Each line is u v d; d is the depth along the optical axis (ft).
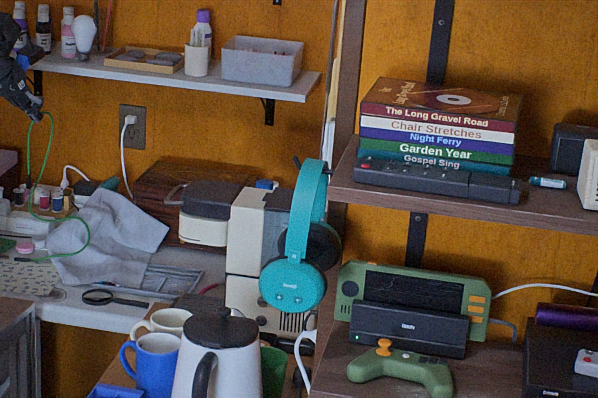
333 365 5.028
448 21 4.960
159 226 8.820
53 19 9.361
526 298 5.373
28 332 7.693
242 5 9.024
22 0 9.354
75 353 10.445
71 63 8.786
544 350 4.976
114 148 9.660
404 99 4.697
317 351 5.657
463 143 4.574
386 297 5.182
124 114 9.516
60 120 9.666
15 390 7.847
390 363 4.934
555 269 5.301
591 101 4.997
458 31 4.999
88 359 10.441
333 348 5.173
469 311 5.131
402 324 5.140
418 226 5.314
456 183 4.436
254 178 9.115
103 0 9.224
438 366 4.911
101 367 10.445
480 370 5.080
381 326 5.163
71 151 9.745
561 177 4.775
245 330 5.824
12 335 7.484
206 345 5.684
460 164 4.598
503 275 5.355
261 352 6.516
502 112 4.621
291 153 9.378
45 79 9.559
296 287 4.758
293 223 4.700
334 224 5.404
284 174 9.453
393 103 4.630
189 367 5.785
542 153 5.118
